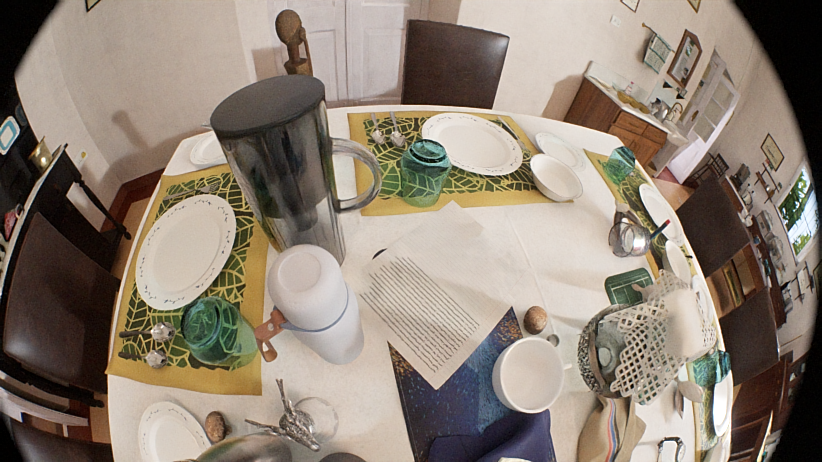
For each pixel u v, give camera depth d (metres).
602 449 0.262
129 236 1.231
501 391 0.289
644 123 1.184
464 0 0.938
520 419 0.297
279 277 0.172
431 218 0.493
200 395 0.301
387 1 1.118
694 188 2.453
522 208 0.529
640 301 0.430
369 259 0.442
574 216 0.536
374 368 0.356
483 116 0.712
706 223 0.630
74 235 0.699
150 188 1.497
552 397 0.285
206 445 0.251
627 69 1.177
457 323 0.393
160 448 0.232
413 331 0.383
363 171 0.543
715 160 1.722
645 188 0.634
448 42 0.728
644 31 0.802
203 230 0.440
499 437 0.297
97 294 0.438
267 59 1.246
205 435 0.258
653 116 1.245
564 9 0.889
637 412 0.309
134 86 0.831
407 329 0.384
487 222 0.500
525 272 0.449
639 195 0.631
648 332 0.204
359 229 0.471
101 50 0.448
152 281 0.370
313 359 0.354
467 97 0.922
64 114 0.500
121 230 1.140
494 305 0.411
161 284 0.374
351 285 0.416
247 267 0.415
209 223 0.449
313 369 0.347
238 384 0.319
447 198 0.520
